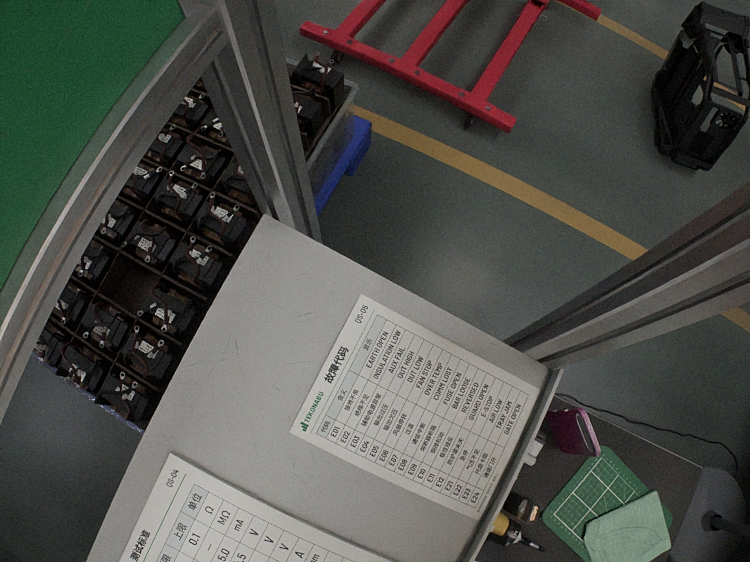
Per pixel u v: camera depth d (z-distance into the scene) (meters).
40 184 0.183
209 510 0.447
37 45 0.145
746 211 0.203
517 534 0.765
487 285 1.688
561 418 0.789
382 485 0.486
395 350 0.506
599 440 0.847
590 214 1.755
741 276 0.219
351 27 1.782
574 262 1.711
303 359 0.496
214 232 1.196
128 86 0.217
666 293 0.264
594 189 1.779
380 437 0.490
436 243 1.720
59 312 1.146
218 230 1.174
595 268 1.707
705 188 1.796
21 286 0.185
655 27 2.002
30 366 1.603
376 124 1.824
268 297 0.500
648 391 1.606
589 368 1.626
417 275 1.694
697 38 1.637
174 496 0.444
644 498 0.807
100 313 1.125
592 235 1.735
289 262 0.509
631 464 0.836
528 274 1.699
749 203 0.193
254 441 0.476
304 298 0.505
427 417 0.500
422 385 0.504
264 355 0.491
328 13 1.957
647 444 0.844
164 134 1.212
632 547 0.789
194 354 0.481
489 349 0.525
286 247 0.511
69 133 0.186
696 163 1.673
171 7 0.203
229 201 1.214
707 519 1.422
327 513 0.474
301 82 1.289
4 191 0.164
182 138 1.270
